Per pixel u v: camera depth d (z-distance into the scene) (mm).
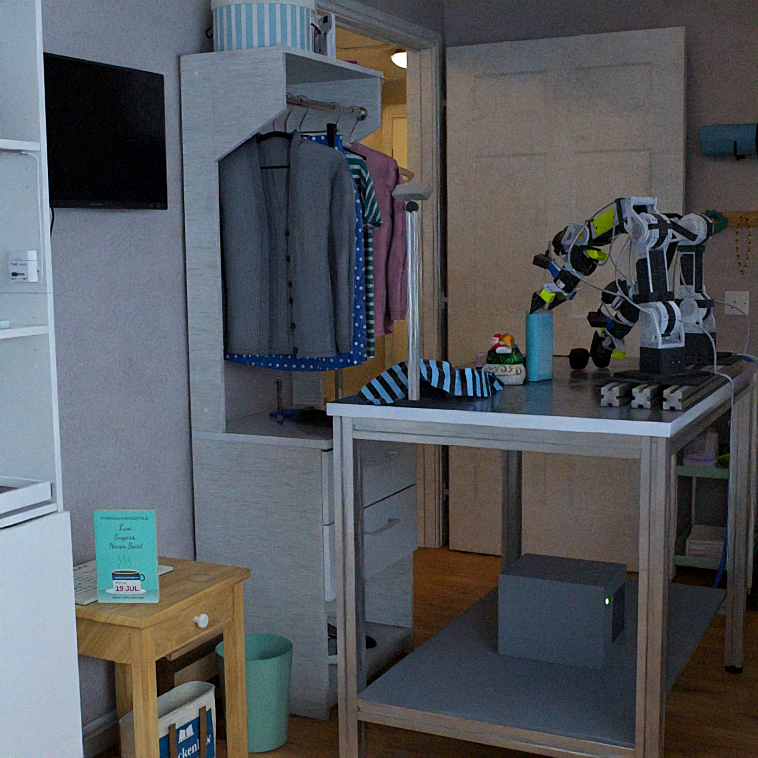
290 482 3016
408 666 2801
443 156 4655
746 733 2930
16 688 2171
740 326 4232
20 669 2179
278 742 2888
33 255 2224
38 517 2311
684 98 4066
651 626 2318
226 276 3076
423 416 2466
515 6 4466
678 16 4199
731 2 4111
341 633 2633
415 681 2706
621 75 4151
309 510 3000
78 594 2448
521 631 2839
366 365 7447
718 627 3732
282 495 3032
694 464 3967
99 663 2853
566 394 2649
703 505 4368
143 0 2896
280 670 2854
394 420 2509
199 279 3069
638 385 2593
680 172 4092
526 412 2389
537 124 4317
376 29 4071
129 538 2399
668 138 4097
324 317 2948
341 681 2648
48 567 2239
